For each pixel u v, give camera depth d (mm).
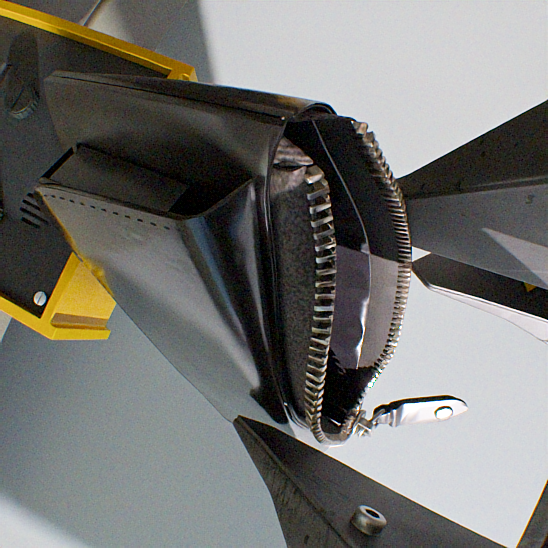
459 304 405
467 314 404
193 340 96
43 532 369
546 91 439
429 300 406
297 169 63
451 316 404
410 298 405
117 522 373
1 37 146
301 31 442
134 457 381
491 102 435
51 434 382
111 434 384
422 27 446
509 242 95
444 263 173
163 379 392
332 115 69
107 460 380
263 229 69
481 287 170
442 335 401
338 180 92
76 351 394
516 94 437
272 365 92
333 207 107
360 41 442
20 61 145
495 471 384
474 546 90
